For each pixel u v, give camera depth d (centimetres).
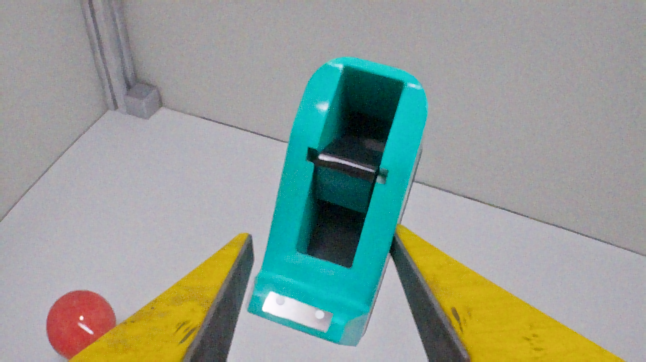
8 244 48.2
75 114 59.6
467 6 41.3
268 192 56.7
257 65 55.7
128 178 56.9
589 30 37.7
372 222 15.3
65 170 57.2
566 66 41.2
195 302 10.5
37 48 48.7
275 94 57.9
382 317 45.9
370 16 45.9
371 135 19.4
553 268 50.8
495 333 8.2
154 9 54.9
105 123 64.1
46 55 50.6
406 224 54.4
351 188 15.4
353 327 14.5
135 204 54.0
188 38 56.4
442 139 53.3
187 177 57.6
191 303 10.4
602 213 51.1
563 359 6.9
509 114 47.6
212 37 55.0
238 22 52.1
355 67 15.1
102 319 39.0
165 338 8.6
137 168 58.2
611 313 46.5
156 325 9.2
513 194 54.7
